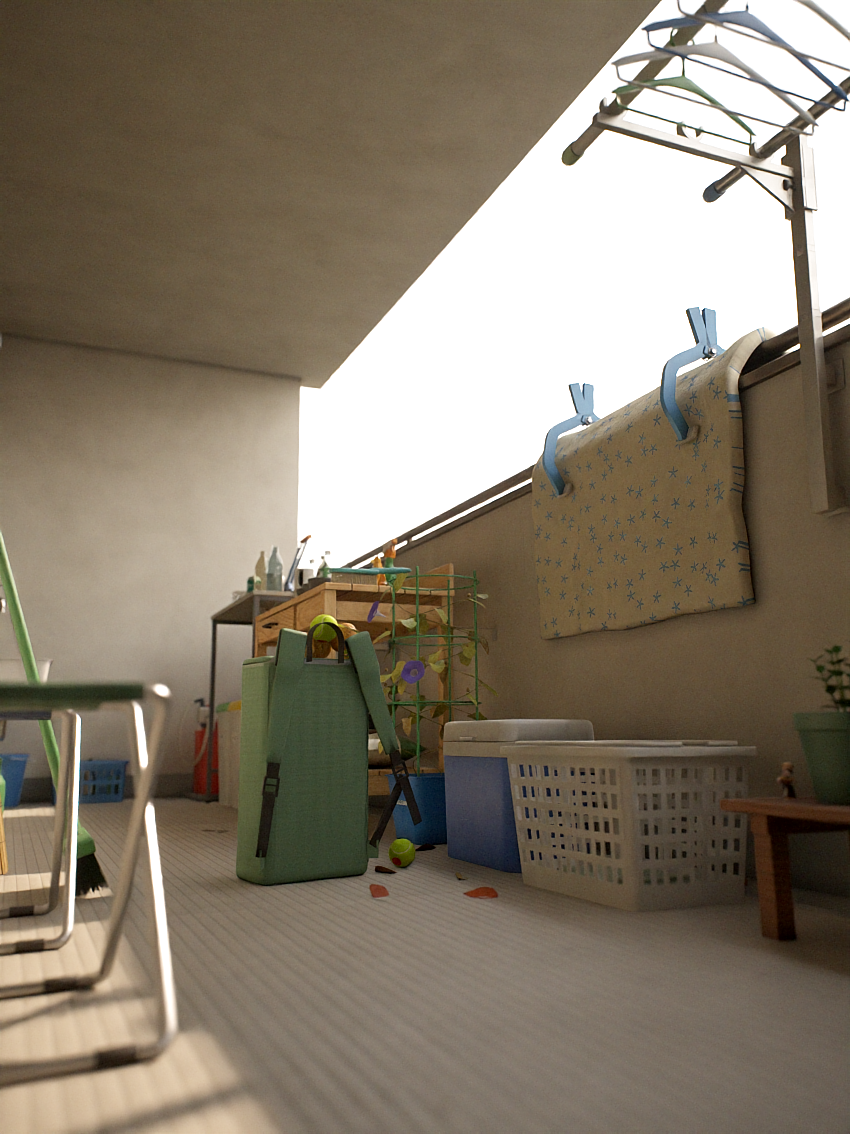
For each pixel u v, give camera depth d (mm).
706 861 1789
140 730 1269
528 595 3105
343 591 3107
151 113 3442
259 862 2017
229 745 4506
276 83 3287
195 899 1888
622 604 2521
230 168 3765
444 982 1234
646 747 1746
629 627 2509
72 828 1619
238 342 5399
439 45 3115
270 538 5685
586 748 1812
